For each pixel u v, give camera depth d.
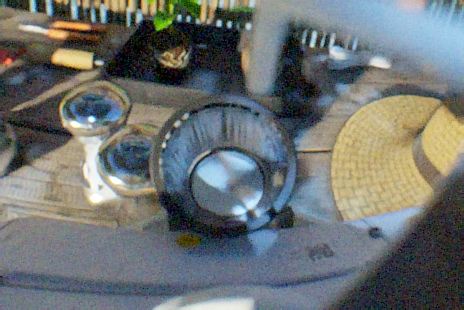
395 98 0.495
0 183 0.168
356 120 0.419
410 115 0.466
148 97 0.338
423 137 0.352
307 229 0.107
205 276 0.068
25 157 0.204
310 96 0.429
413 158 0.345
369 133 0.402
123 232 0.083
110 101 0.187
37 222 0.071
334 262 0.082
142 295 0.056
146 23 0.485
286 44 0.574
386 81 0.574
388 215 0.119
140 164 0.148
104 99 0.185
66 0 0.578
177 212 0.085
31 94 0.280
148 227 0.103
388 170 0.337
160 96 0.341
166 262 0.071
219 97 0.122
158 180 0.090
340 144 0.369
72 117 0.163
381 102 0.474
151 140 0.166
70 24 0.439
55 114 0.270
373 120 0.430
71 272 0.054
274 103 0.383
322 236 0.101
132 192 0.138
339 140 0.375
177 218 0.084
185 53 0.412
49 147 0.228
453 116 0.313
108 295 0.052
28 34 0.387
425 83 0.603
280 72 0.516
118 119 0.184
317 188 0.297
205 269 0.072
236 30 0.542
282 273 0.075
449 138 0.300
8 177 0.177
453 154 0.289
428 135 0.339
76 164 0.226
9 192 0.166
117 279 0.057
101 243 0.072
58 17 0.470
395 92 0.539
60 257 0.058
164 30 0.419
